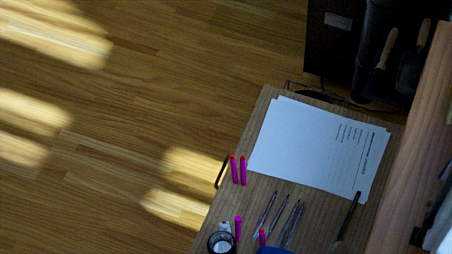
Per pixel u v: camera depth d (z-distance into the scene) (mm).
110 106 2325
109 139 2267
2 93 2328
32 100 2321
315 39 2192
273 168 1640
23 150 2234
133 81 2374
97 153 2242
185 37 2470
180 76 2393
